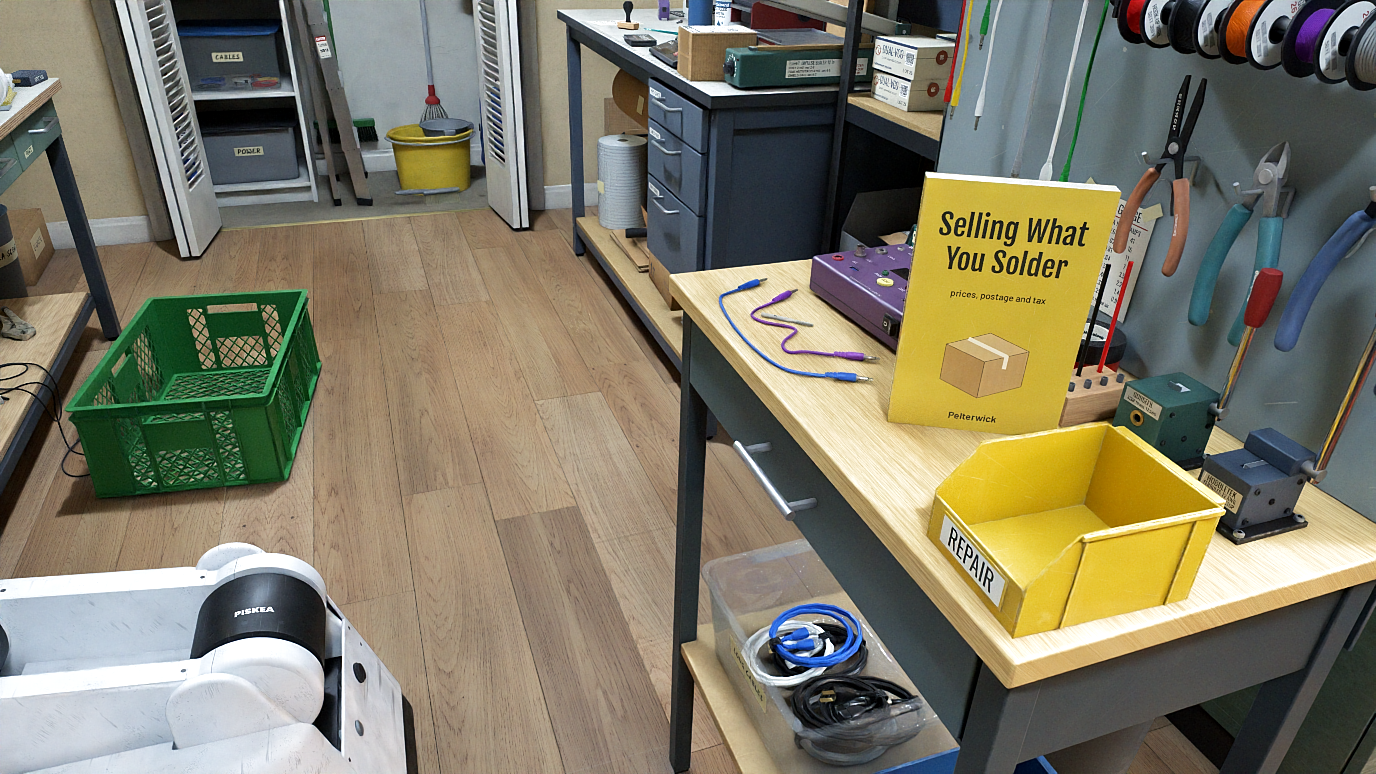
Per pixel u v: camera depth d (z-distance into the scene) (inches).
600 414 95.70
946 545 24.19
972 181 26.35
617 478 85.49
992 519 25.67
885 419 30.79
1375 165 24.98
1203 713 59.22
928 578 24.20
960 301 28.17
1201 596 23.40
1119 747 50.64
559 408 96.52
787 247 86.08
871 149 84.20
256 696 40.45
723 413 39.02
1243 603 23.57
